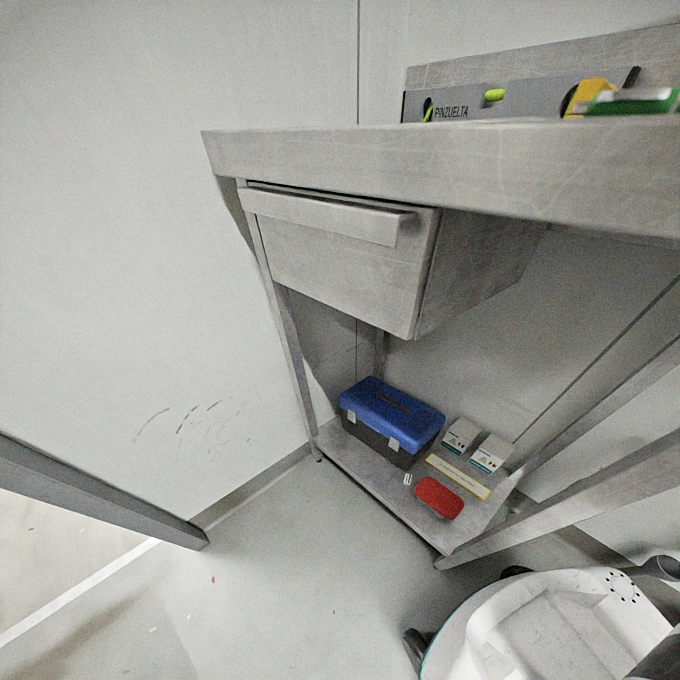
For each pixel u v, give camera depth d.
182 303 0.452
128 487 0.602
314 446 0.976
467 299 0.372
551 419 0.667
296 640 0.711
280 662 0.681
